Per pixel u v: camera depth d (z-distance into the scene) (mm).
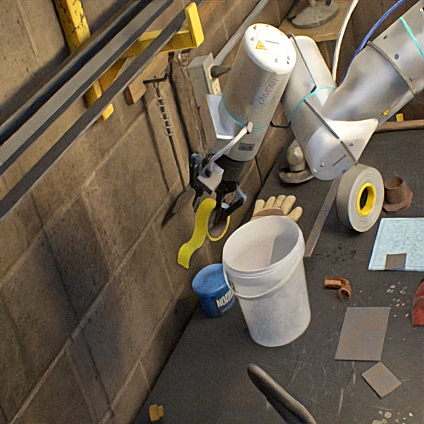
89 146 1605
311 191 2134
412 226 1842
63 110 1264
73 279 1550
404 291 1672
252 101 1229
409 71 1154
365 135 1193
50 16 1497
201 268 2041
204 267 2056
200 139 1923
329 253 1874
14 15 1405
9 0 1394
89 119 1184
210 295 1775
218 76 1969
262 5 2354
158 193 1849
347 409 1456
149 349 1805
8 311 1381
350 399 1474
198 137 1922
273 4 2511
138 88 1734
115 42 1430
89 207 1605
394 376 1477
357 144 1199
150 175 1818
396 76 1158
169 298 1889
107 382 1651
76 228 1561
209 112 1295
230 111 1263
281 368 1605
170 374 1707
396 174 2060
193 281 1830
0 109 1369
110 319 1664
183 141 1963
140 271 1774
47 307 1477
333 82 1249
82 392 1577
